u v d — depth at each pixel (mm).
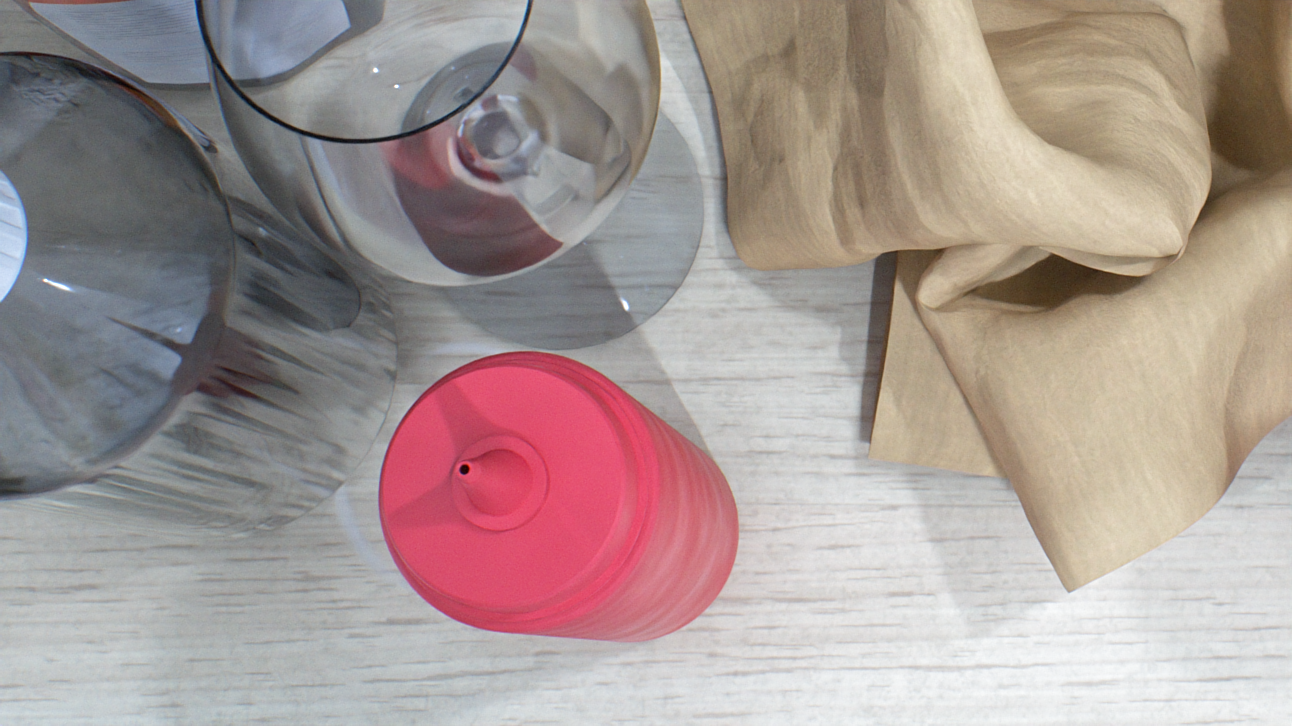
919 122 583
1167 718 654
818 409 667
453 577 488
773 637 656
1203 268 610
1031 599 659
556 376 496
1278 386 635
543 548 490
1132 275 597
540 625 502
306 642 653
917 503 663
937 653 656
